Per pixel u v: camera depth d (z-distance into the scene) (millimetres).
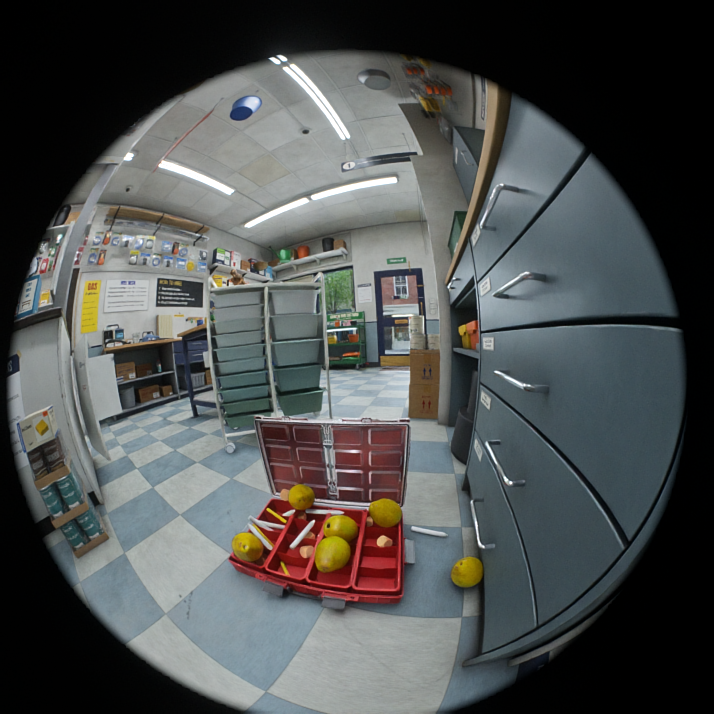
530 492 202
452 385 1168
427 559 397
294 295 1046
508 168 119
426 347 1374
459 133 380
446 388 1212
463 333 942
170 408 1934
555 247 119
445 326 1136
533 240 161
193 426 1394
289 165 1723
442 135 665
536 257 170
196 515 529
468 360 1104
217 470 836
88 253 716
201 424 1442
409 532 504
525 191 119
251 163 1482
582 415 119
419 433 1176
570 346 139
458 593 271
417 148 1361
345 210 3169
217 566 353
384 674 102
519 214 166
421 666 106
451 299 1001
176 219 1860
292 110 677
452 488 668
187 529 454
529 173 85
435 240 1021
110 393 1271
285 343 1073
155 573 237
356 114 833
